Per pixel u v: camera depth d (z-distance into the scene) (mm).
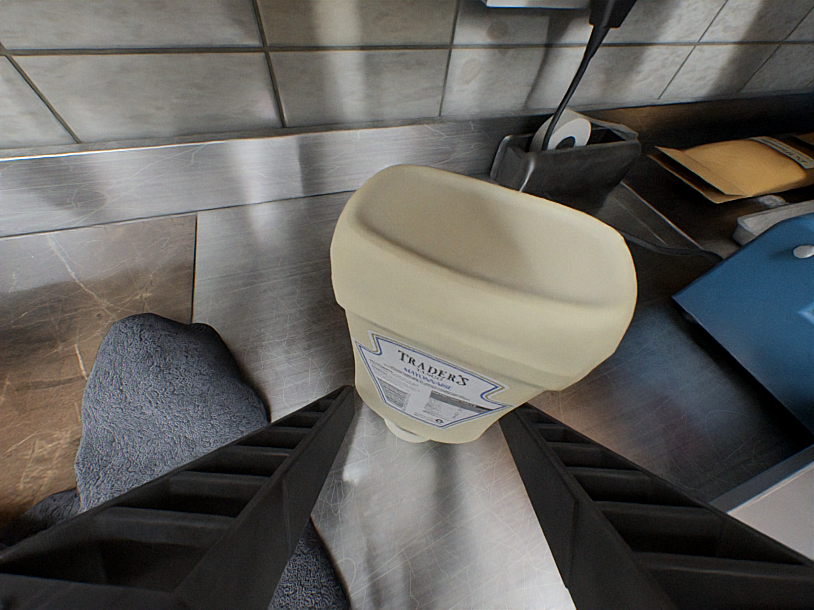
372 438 173
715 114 389
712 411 198
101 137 219
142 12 179
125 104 209
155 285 220
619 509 63
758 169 337
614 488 75
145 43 189
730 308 210
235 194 268
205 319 208
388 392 119
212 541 58
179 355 153
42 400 170
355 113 263
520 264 59
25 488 146
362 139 266
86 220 246
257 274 234
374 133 265
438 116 284
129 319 152
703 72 349
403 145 283
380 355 95
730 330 213
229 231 259
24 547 52
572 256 61
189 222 260
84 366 182
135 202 247
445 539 149
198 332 173
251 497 71
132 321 152
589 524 62
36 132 206
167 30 187
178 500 73
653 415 194
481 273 57
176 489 72
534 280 57
